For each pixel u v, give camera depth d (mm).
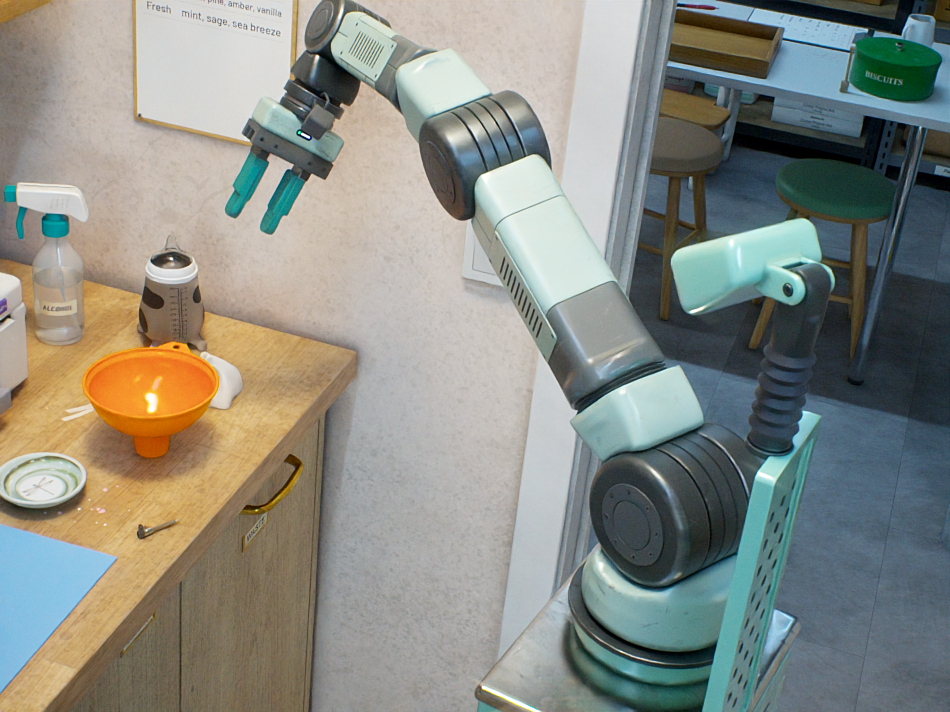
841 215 3737
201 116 1926
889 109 3478
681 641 1295
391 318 1971
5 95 2017
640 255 4397
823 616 3041
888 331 4133
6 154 2060
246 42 1857
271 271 2001
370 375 2022
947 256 4593
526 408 1963
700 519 1245
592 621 1332
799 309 1039
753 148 5211
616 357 1292
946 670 2933
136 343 1955
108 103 1969
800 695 2832
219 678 1913
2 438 1744
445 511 2081
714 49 3707
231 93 1896
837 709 2809
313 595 2199
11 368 1785
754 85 3553
